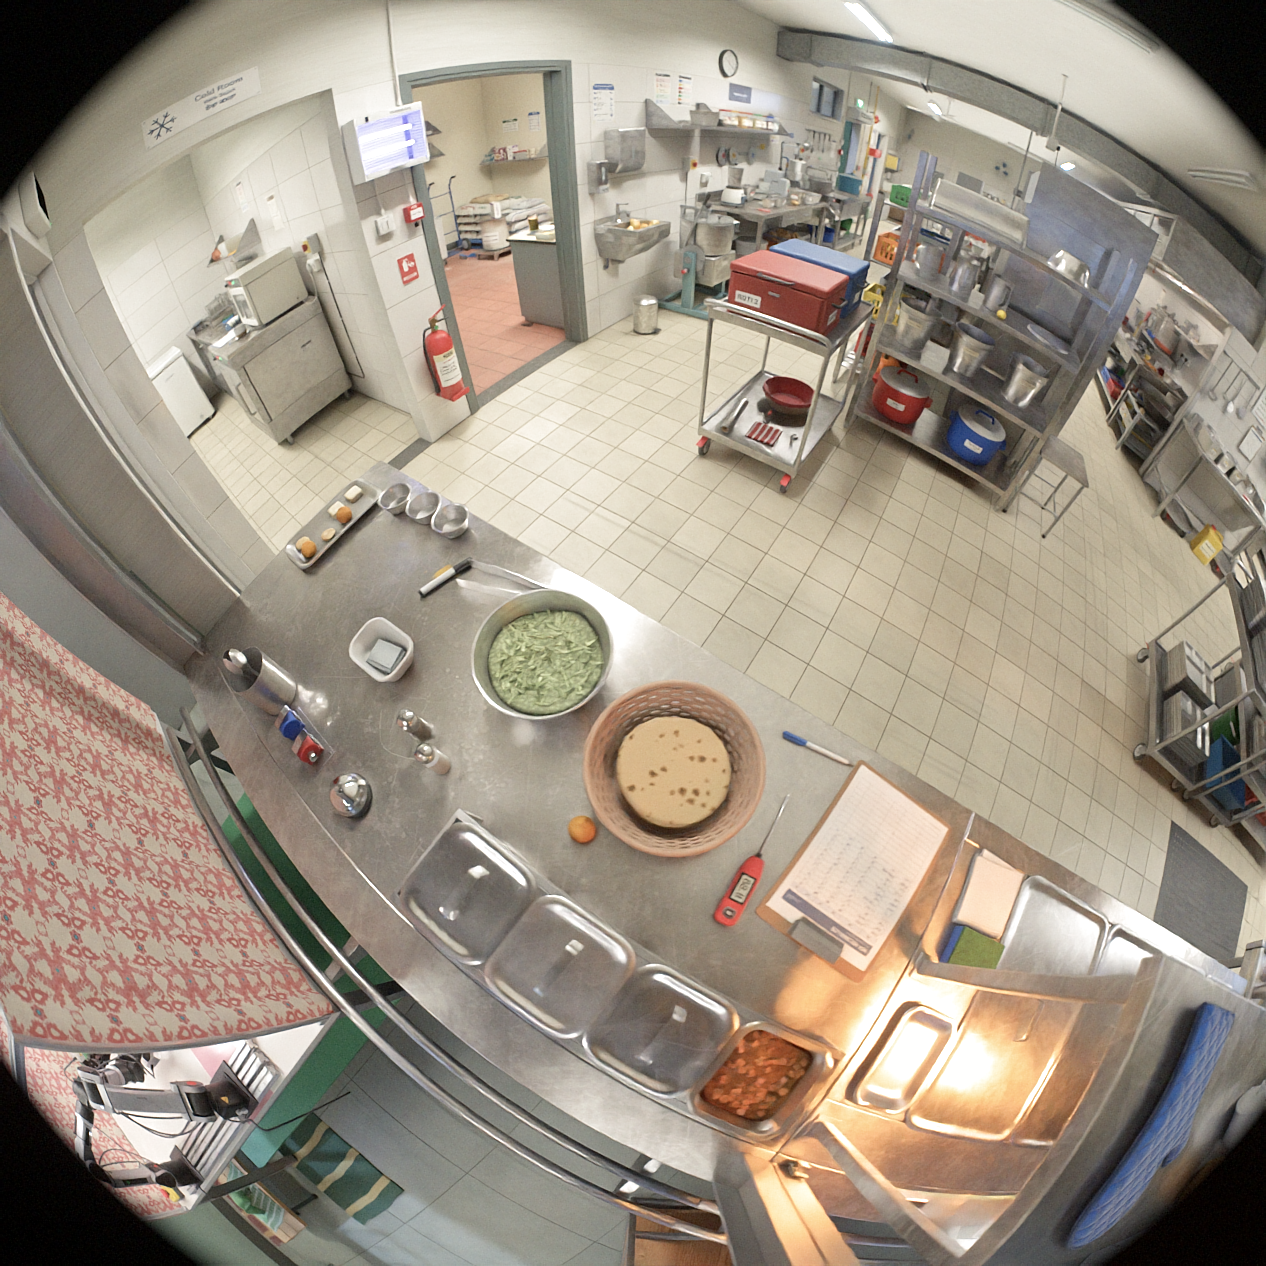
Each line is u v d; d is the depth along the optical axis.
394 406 2.776
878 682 1.824
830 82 2.914
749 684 0.848
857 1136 0.430
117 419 0.863
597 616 0.814
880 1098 0.463
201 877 0.599
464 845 0.607
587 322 3.042
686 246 2.919
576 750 0.786
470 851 0.603
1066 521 2.376
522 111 3.385
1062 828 1.461
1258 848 1.079
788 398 2.493
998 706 1.759
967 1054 0.482
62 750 0.391
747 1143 0.445
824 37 1.728
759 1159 0.420
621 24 1.225
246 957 0.533
